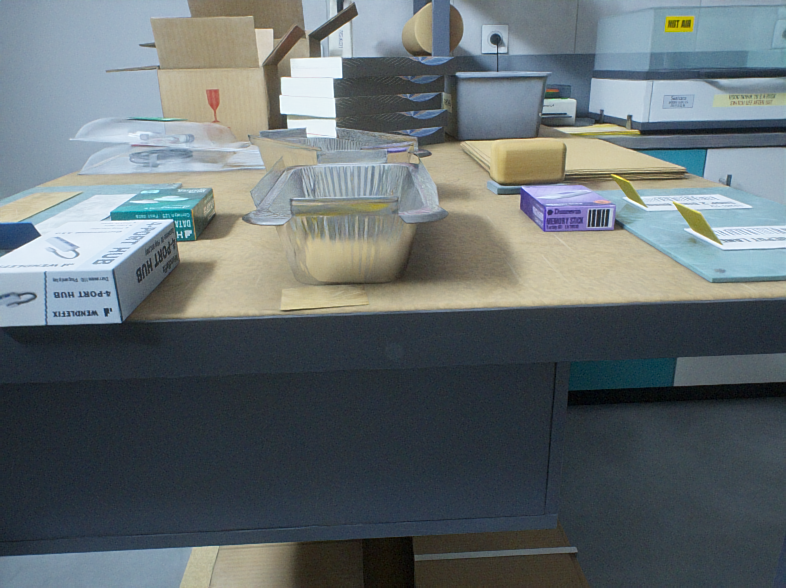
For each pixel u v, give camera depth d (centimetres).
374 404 43.9
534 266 41.5
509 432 45.3
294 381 43.0
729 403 195.4
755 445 174.1
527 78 103.2
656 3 207.1
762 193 169.6
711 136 162.7
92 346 34.6
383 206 35.1
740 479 160.2
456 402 44.2
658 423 185.5
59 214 56.6
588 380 186.2
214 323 34.5
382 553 112.3
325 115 92.5
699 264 39.9
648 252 44.0
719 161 166.0
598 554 136.9
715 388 196.3
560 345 36.0
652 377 187.0
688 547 138.3
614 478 161.5
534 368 43.6
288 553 90.7
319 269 38.0
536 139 64.4
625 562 134.5
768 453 170.5
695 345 36.5
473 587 93.6
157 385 42.6
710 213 52.8
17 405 42.6
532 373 43.7
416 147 62.7
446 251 45.1
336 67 89.9
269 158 67.3
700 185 66.6
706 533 142.3
